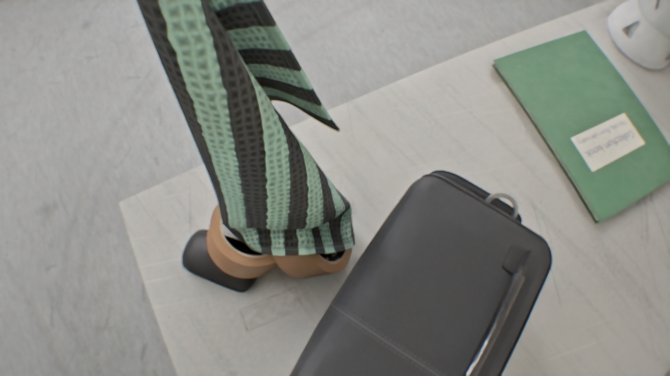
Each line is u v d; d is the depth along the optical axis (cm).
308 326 43.2
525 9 172.4
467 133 52.1
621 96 53.3
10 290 123.5
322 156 50.6
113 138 144.9
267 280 44.9
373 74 156.6
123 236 131.6
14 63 158.6
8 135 145.3
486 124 52.7
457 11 170.1
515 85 53.2
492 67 56.2
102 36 163.0
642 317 43.6
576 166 49.0
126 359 117.5
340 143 51.3
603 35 59.6
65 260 128.1
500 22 168.6
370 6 169.8
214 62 16.4
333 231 40.7
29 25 166.8
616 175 48.7
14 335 118.1
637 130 51.3
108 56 159.0
